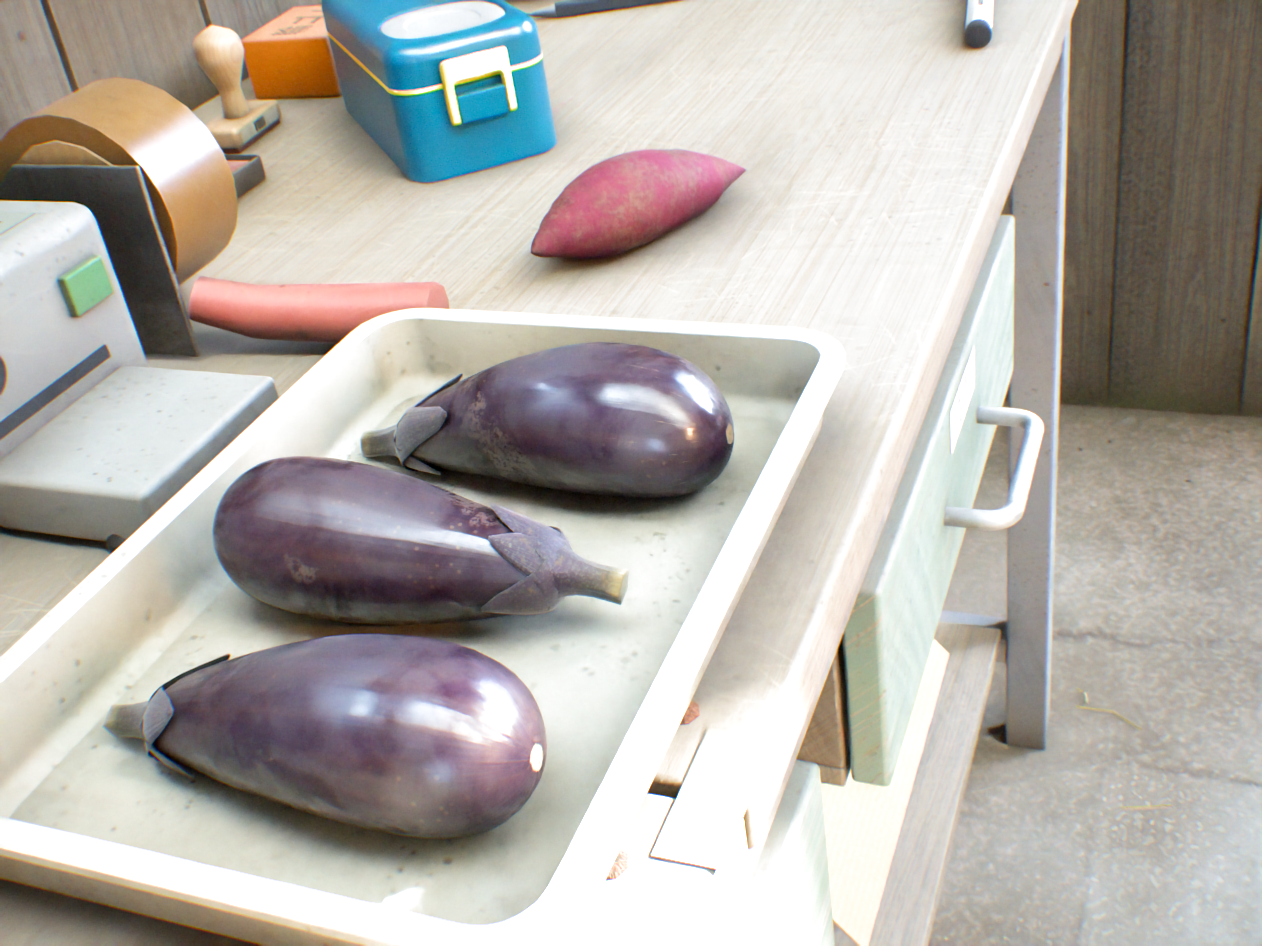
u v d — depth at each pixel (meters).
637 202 0.690
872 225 0.704
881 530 0.591
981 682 1.335
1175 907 1.282
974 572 1.728
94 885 0.376
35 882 0.389
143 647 0.476
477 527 0.445
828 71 0.917
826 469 0.525
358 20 0.871
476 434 0.514
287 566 0.451
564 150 0.857
